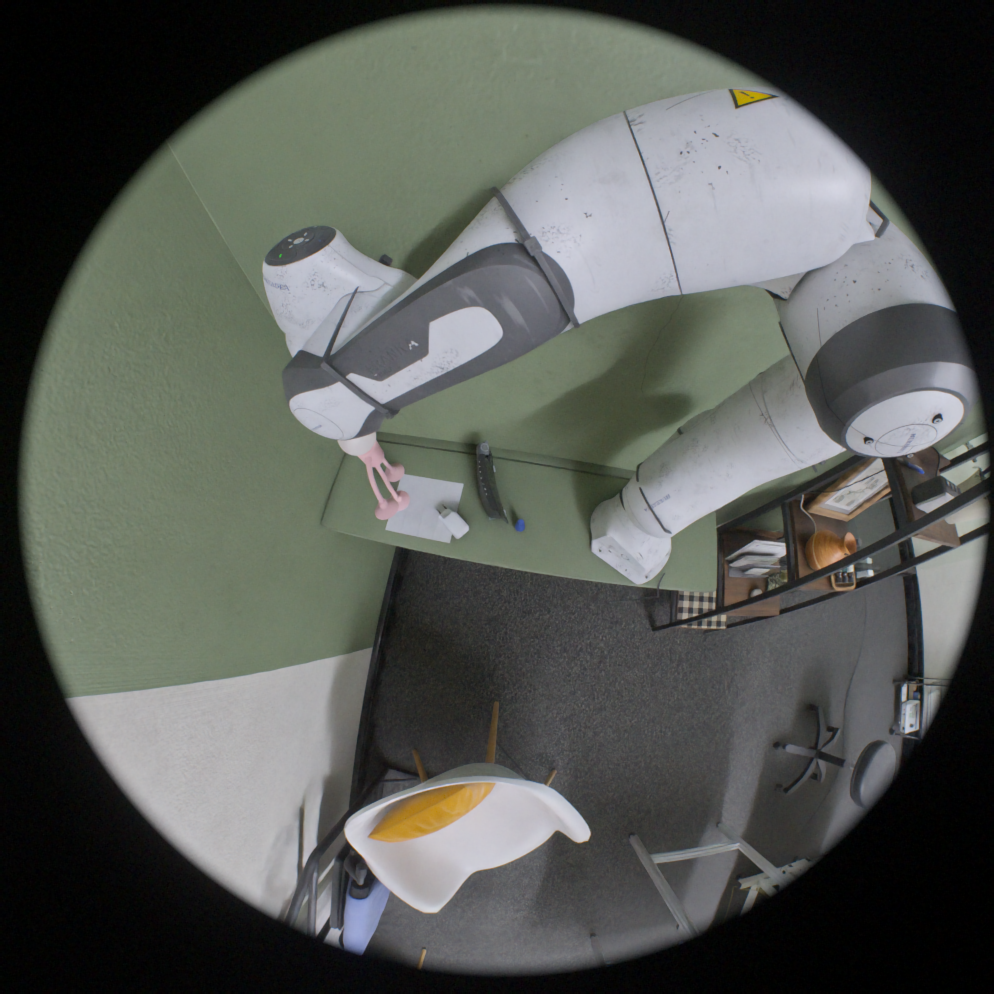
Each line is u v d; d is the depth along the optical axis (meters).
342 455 0.804
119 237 0.125
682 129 0.059
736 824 0.809
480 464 0.675
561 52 0.099
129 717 0.183
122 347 0.184
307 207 0.251
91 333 0.139
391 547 1.265
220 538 0.414
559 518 0.731
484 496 0.666
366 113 0.153
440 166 0.216
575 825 0.526
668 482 0.342
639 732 1.101
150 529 0.270
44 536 0.116
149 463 0.261
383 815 0.569
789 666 1.144
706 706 1.121
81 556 0.161
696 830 0.835
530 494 0.753
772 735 1.001
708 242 0.089
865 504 0.516
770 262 0.086
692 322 0.345
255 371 0.438
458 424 0.727
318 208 0.255
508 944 0.578
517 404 0.616
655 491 0.351
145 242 0.158
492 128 0.174
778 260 0.083
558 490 0.757
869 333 0.069
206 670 0.356
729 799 0.886
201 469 0.360
